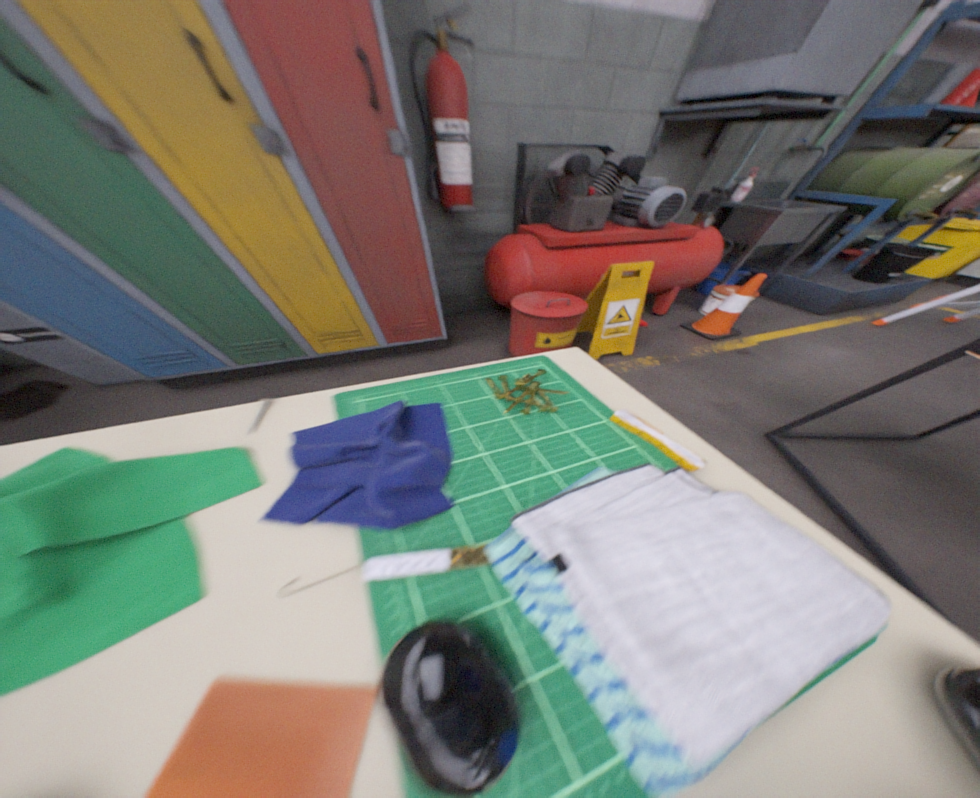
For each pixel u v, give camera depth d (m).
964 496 0.979
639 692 0.138
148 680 0.168
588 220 1.311
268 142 0.732
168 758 0.146
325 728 0.154
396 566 0.199
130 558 0.215
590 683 0.160
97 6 0.526
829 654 0.154
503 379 0.371
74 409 1.215
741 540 0.198
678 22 1.080
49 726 0.154
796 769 0.148
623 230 1.408
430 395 0.359
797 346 1.716
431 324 1.430
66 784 0.140
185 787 0.140
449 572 0.211
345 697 0.163
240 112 0.680
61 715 0.157
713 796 0.141
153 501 0.240
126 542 0.222
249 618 0.190
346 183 0.854
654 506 0.229
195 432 0.310
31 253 0.781
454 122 1.035
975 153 1.426
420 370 1.467
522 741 0.152
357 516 0.234
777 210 1.601
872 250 2.009
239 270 0.967
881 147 1.854
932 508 0.944
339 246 0.995
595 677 0.150
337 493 0.249
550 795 0.139
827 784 0.144
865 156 1.693
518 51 1.022
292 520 0.235
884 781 0.145
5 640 0.178
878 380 1.473
